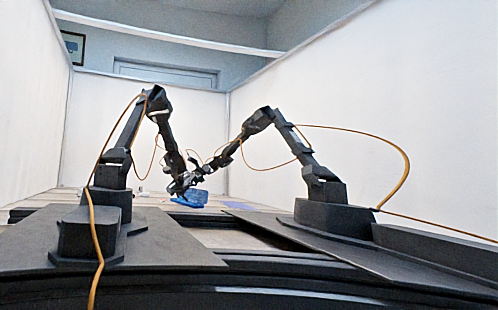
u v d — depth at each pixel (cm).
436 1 72.1
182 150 154.6
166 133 64.6
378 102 78.0
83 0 167.4
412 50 73.7
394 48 77.3
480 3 66.3
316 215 49.4
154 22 173.9
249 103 139.9
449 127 65.6
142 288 26.8
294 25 160.1
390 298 33.3
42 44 89.7
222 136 162.0
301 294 30.1
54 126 117.4
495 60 62.6
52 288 25.4
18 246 28.0
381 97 77.6
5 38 62.4
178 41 107.6
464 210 62.9
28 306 23.8
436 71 68.9
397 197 72.2
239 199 136.1
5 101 64.1
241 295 28.3
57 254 24.3
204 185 154.6
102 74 147.9
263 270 30.6
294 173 103.8
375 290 33.1
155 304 26.2
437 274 35.3
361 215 46.0
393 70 76.5
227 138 159.8
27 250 26.9
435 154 66.7
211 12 182.0
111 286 26.6
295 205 55.5
